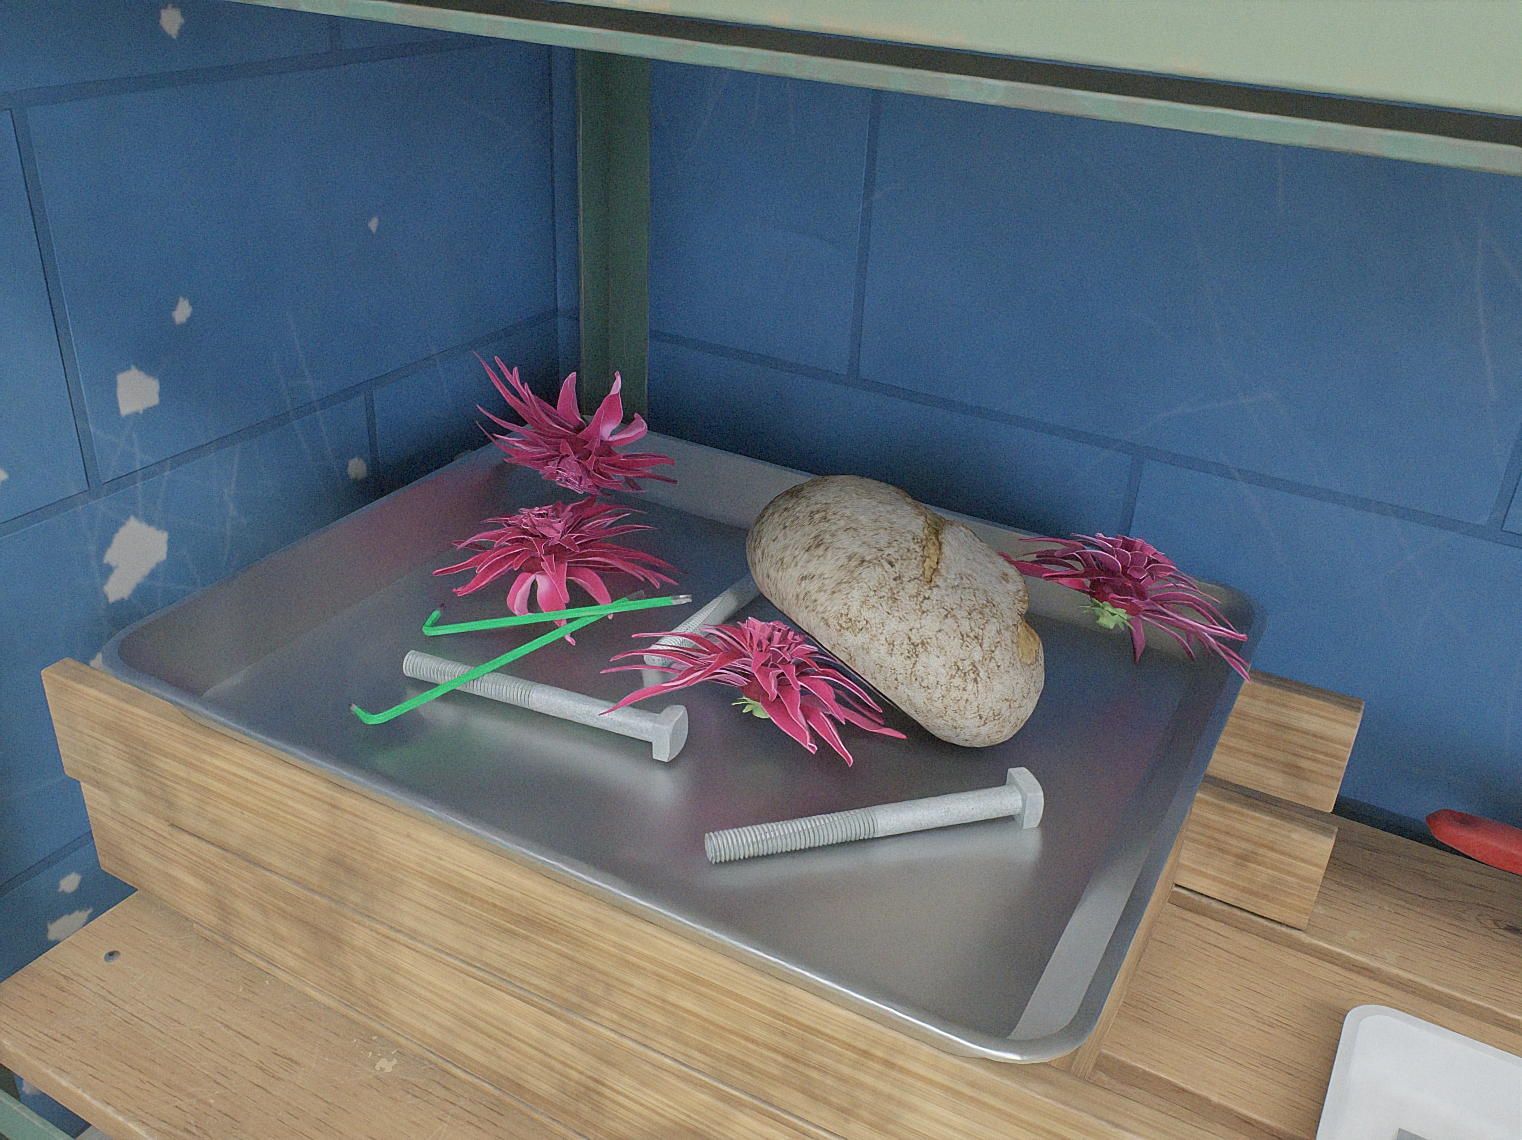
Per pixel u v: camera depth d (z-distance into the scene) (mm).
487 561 693
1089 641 703
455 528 770
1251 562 828
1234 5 183
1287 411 781
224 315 754
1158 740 627
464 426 964
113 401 707
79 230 663
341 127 790
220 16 699
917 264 861
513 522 702
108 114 660
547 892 522
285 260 781
